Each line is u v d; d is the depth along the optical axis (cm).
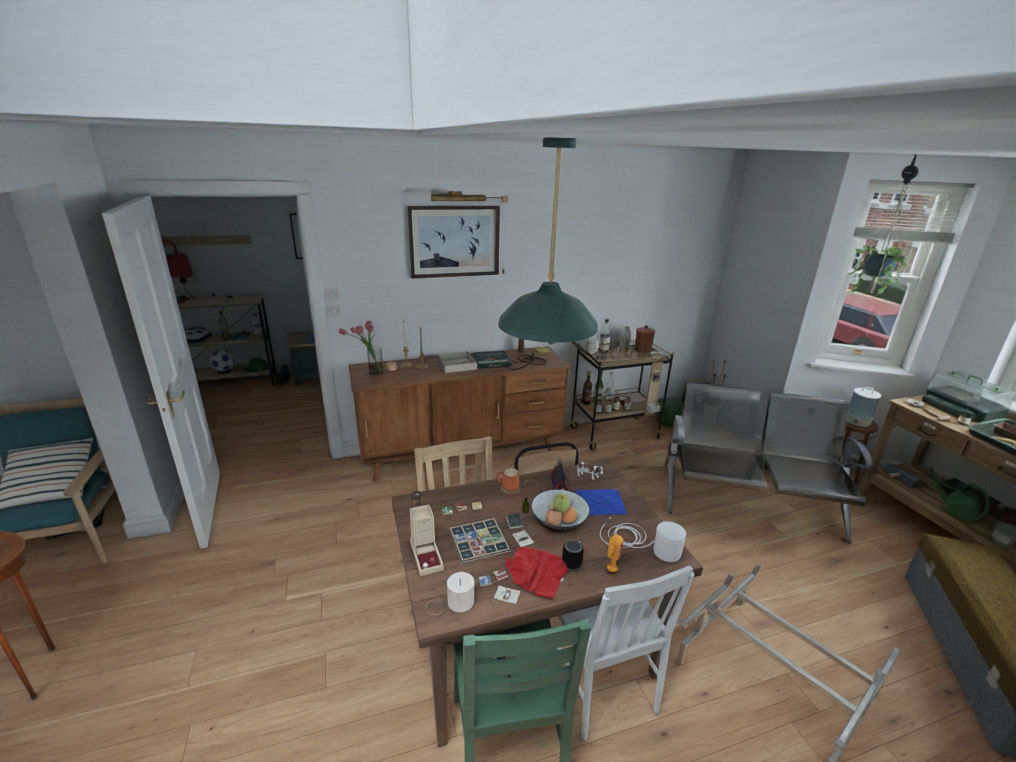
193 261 492.3
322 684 242.4
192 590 289.9
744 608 290.5
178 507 350.0
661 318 461.2
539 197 381.1
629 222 412.6
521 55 43.2
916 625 283.6
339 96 92.1
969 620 252.6
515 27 43.8
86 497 304.4
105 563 304.9
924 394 386.6
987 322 344.0
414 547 218.4
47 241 251.8
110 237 238.9
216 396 505.4
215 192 314.6
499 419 397.2
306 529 337.9
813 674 254.9
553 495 248.7
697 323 476.5
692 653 263.5
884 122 17.9
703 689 246.0
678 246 436.2
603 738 224.2
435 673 197.6
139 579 295.9
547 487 264.8
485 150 355.6
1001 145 89.6
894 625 283.1
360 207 345.2
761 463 367.5
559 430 419.5
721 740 225.0
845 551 334.9
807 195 372.3
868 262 334.2
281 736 220.8
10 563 211.5
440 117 74.8
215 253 495.4
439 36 70.1
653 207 413.9
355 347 383.2
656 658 243.7
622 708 236.5
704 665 257.5
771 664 259.2
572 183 384.7
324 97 91.5
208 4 81.6
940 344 370.5
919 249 367.6
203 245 489.5
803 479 336.6
